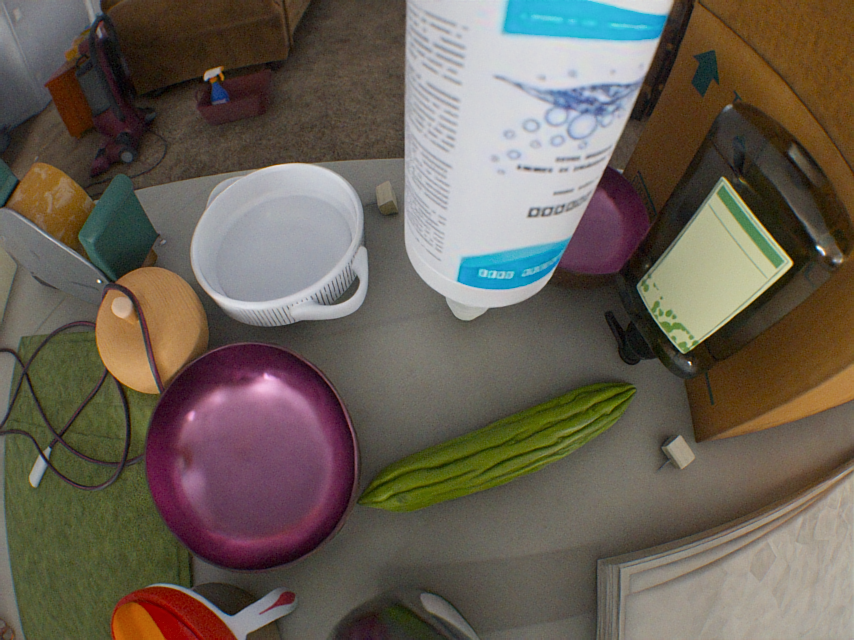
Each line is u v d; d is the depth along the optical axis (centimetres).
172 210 33.4
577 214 15.8
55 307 28.3
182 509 19.9
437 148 13.3
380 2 213.9
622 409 24.5
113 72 105.0
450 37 9.3
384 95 158.0
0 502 18.5
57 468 21.5
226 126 148.6
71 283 24.9
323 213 31.0
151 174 136.4
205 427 23.6
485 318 29.7
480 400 27.1
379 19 198.6
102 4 93.2
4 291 27.4
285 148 142.1
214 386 23.9
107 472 22.3
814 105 11.2
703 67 20.7
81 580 17.7
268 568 17.2
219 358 23.0
